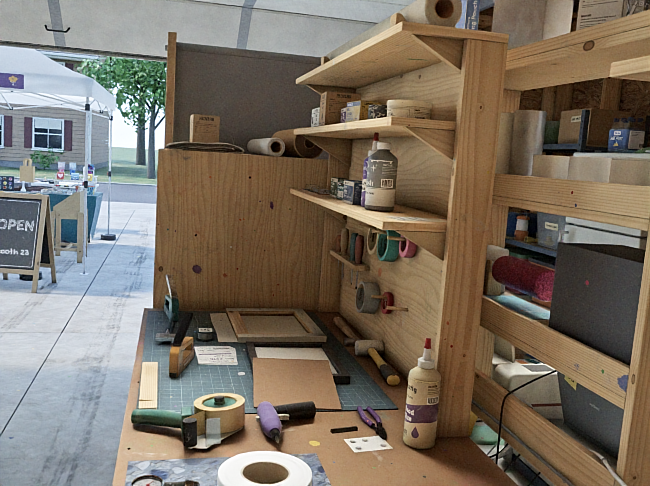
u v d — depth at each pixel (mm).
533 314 1479
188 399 1481
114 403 3662
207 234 2339
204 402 1351
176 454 1219
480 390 1494
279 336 1978
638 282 1047
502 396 1396
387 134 1719
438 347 1345
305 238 2425
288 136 2527
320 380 1606
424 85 1677
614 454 1671
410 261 1728
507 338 1384
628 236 3484
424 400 1295
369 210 1545
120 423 3406
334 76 2001
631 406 1010
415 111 1409
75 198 7656
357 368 1783
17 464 2908
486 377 1483
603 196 1094
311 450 1274
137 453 1212
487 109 1294
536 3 1409
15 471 2846
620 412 1603
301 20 4411
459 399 1372
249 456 1116
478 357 1872
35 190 8679
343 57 1651
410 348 1704
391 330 1853
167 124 2924
